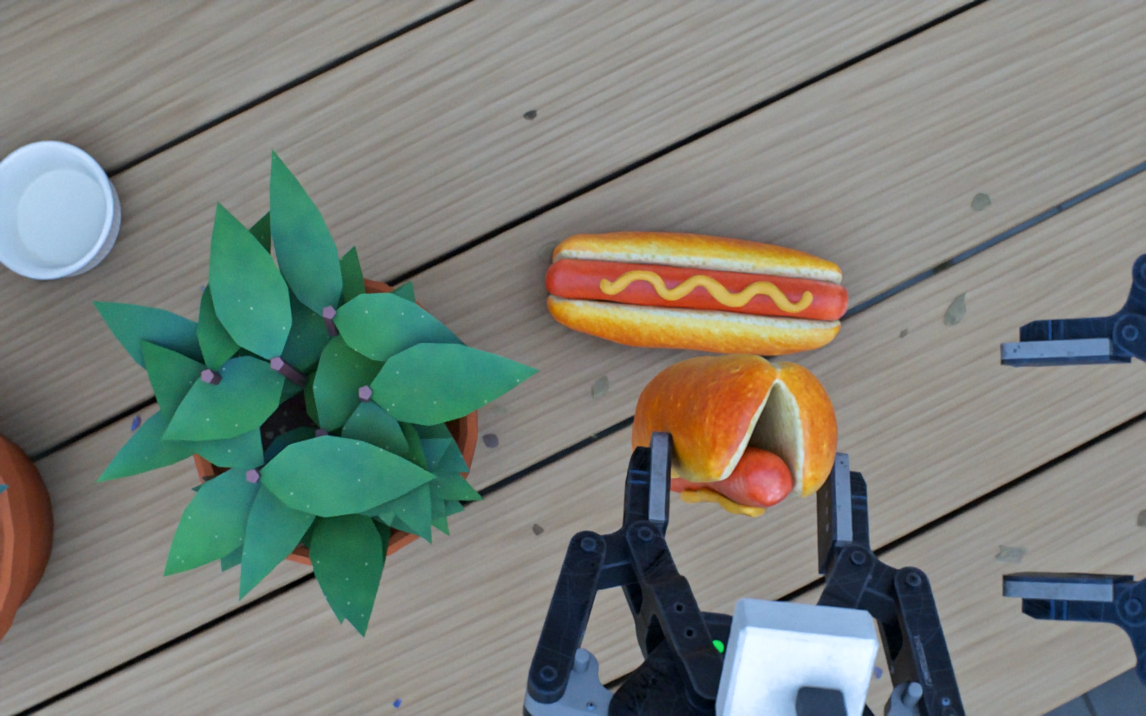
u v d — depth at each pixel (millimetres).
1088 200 838
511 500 828
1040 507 828
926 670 490
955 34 842
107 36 843
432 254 836
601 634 824
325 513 610
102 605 825
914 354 833
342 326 617
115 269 836
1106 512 828
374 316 615
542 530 826
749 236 836
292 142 839
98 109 841
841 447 830
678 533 827
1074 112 840
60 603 826
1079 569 826
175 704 822
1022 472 829
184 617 825
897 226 836
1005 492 829
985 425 830
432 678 823
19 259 805
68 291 835
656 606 492
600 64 842
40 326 834
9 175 807
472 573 826
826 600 497
